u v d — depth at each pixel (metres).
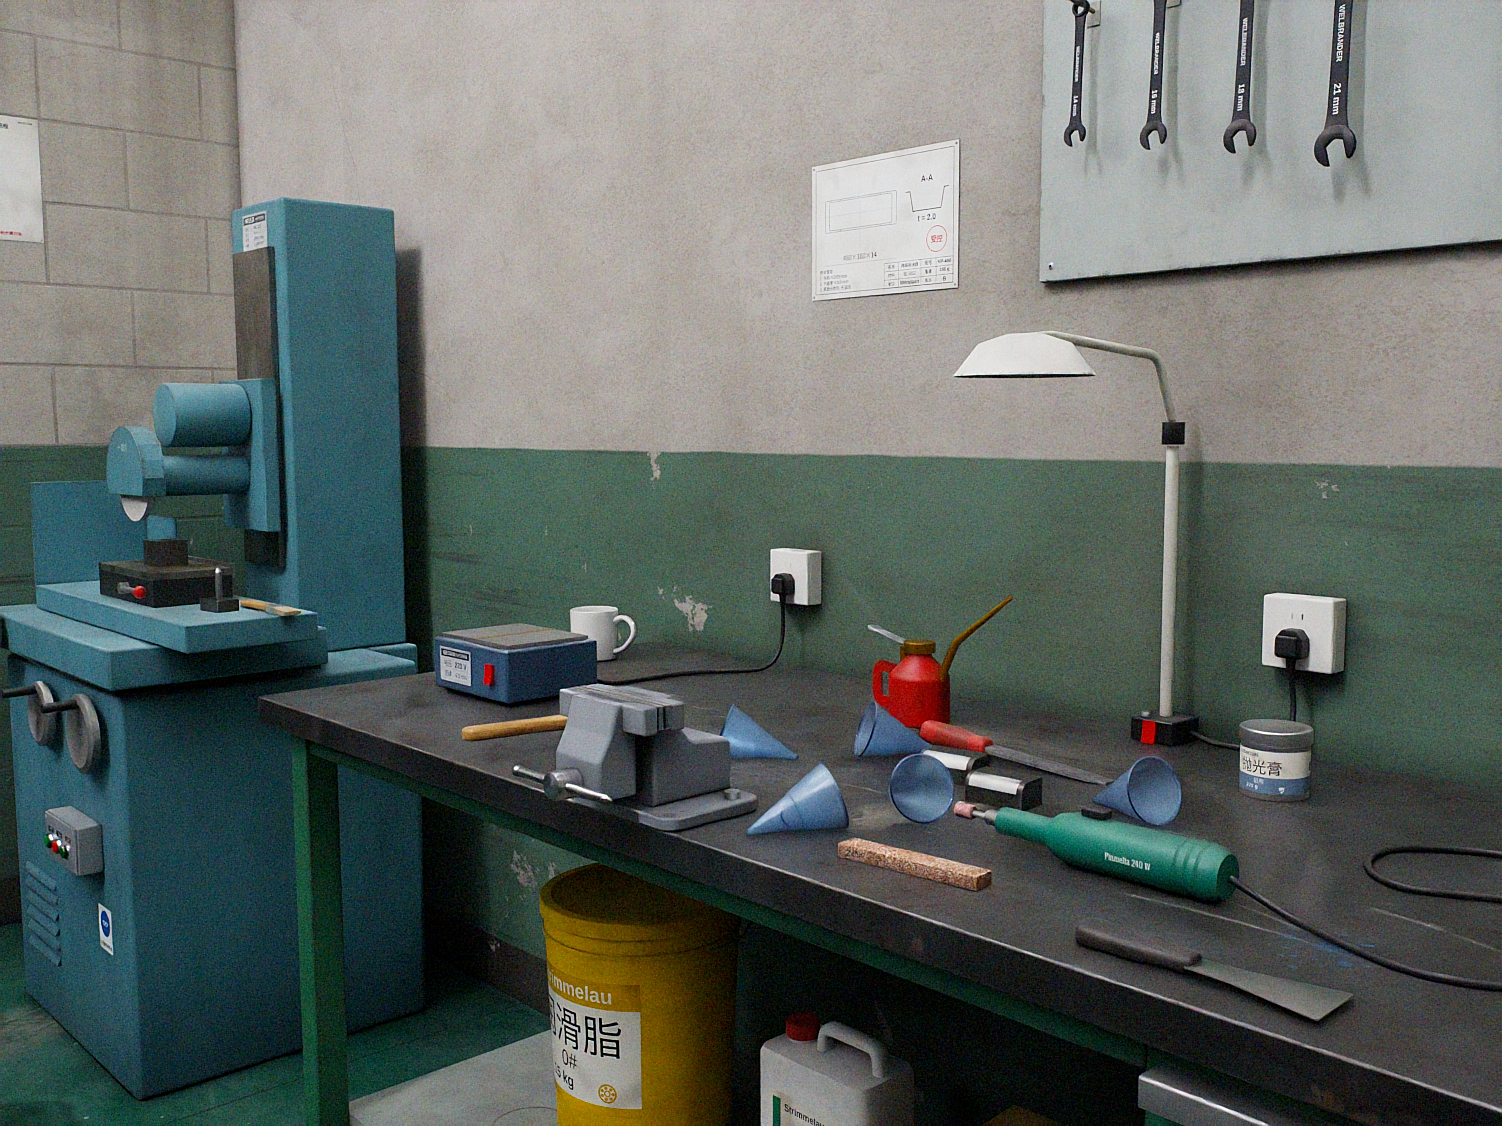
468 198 2.955
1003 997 1.128
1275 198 1.647
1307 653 1.630
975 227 1.989
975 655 2.044
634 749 1.386
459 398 3.037
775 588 2.254
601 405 2.664
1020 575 1.974
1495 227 1.474
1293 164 1.628
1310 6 1.601
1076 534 1.901
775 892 1.260
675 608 2.544
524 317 2.833
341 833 2.818
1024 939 1.083
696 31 2.393
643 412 2.572
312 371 2.938
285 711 1.998
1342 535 1.632
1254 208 1.667
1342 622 1.629
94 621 2.719
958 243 2.014
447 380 3.068
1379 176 1.558
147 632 2.510
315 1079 2.094
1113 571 1.863
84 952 2.750
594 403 2.680
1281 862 1.269
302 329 2.917
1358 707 1.633
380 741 1.794
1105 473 1.861
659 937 1.934
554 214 2.732
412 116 3.098
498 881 3.058
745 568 2.397
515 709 1.962
